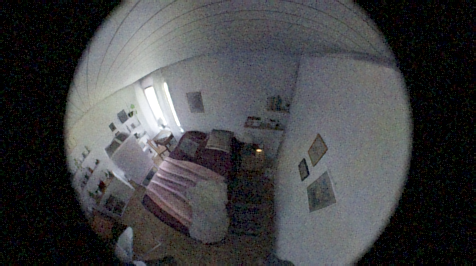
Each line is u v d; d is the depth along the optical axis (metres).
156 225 1.017
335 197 0.346
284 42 0.554
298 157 1.101
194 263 0.594
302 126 1.080
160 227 1.016
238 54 1.163
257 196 1.776
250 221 1.368
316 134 0.762
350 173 0.300
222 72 1.381
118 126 1.305
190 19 0.196
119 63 0.219
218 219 0.946
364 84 0.197
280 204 1.316
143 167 1.327
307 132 0.945
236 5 0.151
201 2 0.111
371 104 0.177
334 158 0.478
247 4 0.144
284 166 1.574
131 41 0.132
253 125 1.751
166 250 0.646
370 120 0.194
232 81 1.459
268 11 0.175
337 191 0.361
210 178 1.451
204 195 1.200
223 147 1.713
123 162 0.879
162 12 0.090
